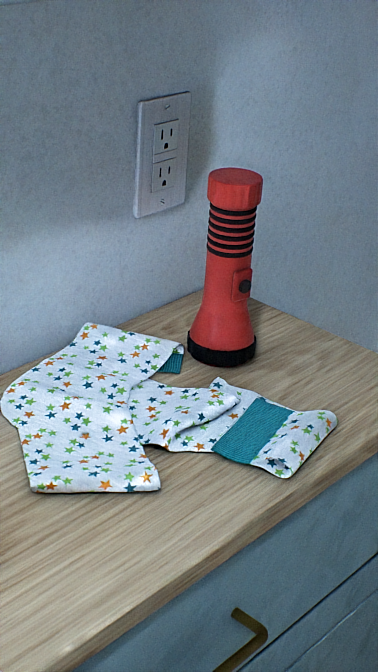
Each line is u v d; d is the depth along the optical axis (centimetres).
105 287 97.9
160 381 89.9
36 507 73.0
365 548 93.0
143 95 92.1
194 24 93.7
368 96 121.4
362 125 122.8
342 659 98.6
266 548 77.4
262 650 84.4
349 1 111.1
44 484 73.6
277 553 79.2
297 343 97.9
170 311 102.4
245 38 100.0
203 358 92.6
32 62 81.0
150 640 69.0
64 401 84.4
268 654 85.1
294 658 89.8
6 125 81.4
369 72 119.6
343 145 121.2
